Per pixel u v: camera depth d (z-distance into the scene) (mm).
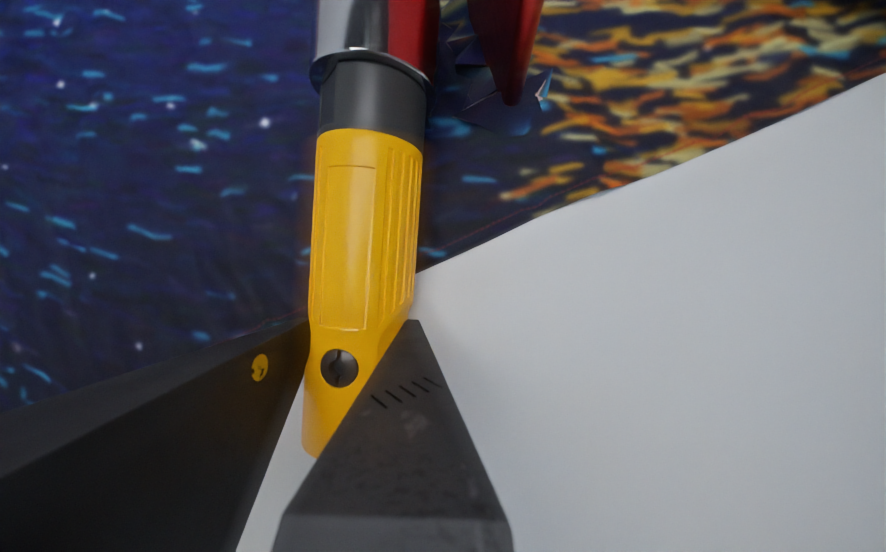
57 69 171
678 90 137
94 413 53
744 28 134
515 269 142
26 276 167
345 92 100
